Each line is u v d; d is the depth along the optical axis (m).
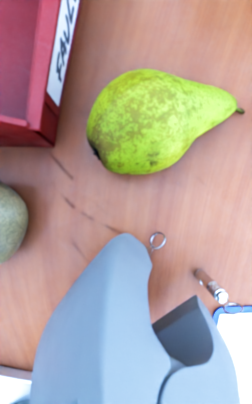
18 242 0.071
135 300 0.056
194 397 0.060
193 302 0.129
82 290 0.055
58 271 0.110
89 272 0.058
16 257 0.086
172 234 0.141
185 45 0.054
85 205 0.097
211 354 0.089
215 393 0.073
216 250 0.168
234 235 0.167
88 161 0.081
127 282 0.056
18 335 0.111
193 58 0.062
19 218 0.062
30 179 0.067
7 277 0.087
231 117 0.102
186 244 0.151
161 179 0.112
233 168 0.129
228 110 0.079
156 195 0.118
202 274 0.159
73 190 0.087
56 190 0.081
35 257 0.095
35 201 0.076
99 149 0.059
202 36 0.053
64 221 0.095
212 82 0.079
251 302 0.225
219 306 0.206
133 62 0.052
